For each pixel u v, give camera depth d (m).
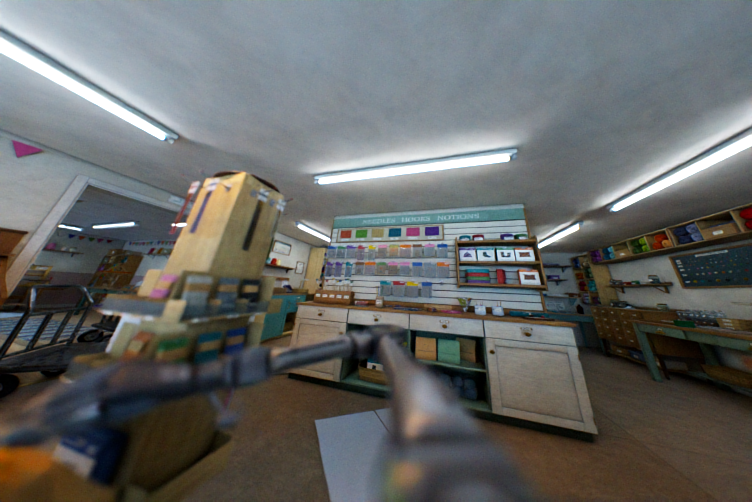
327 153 1.532
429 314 1.678
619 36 0.774
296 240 4.362
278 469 0.944
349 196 2.228
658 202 2.020
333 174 1.783
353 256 2.423
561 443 1.208
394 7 0.725
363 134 1.327
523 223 2.099
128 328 0.675
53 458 0.287
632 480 0.980
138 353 0.598
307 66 0.934
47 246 4.988
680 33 0.756
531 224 2.800
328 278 2.507
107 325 2.582
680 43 0.785
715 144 1.264
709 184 1.681
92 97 1.079
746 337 1.548
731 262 2.072
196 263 0.703
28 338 2.635
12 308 4.630
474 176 1.734
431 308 1.792
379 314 1.804
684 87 0.943
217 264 0.703
